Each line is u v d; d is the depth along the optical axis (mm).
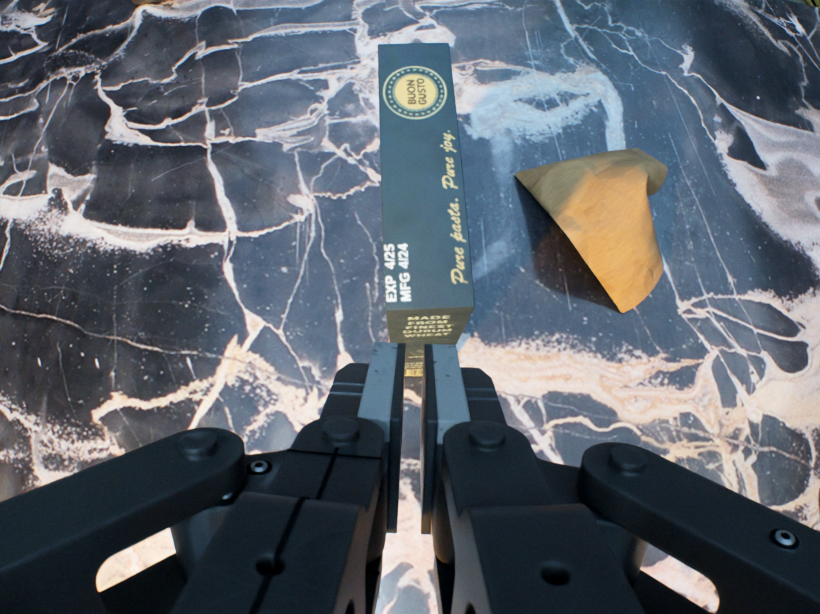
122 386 375
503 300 398
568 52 469
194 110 444
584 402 378
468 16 479
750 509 53
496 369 384
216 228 411
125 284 397
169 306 393
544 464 72
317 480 59
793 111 463
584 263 408
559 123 444
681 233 417
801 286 407
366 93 449
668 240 415
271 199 419
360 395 93
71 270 400
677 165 436
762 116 458
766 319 398
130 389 374
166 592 61
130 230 410
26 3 495
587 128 444
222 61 460
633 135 444
